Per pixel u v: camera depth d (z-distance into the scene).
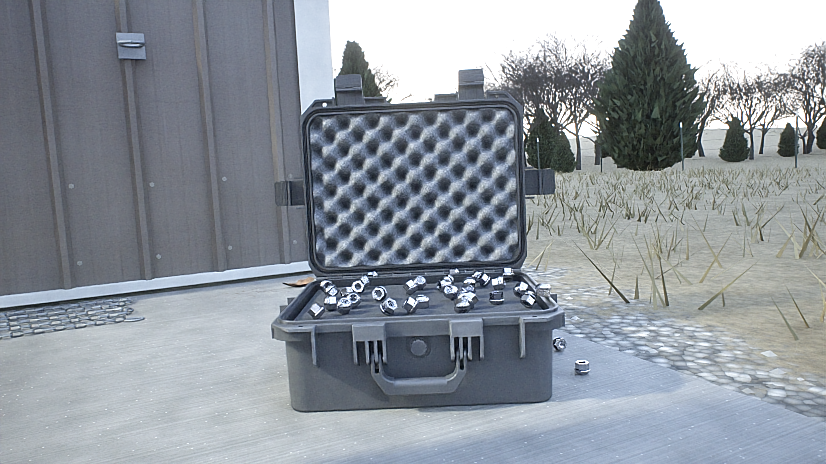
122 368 1.102
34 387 1.022
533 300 0.905
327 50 1.938
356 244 1.162
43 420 0.881
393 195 1.145
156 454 0.759
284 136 1.923
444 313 0.907
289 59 1.910
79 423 0.865
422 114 1.128
